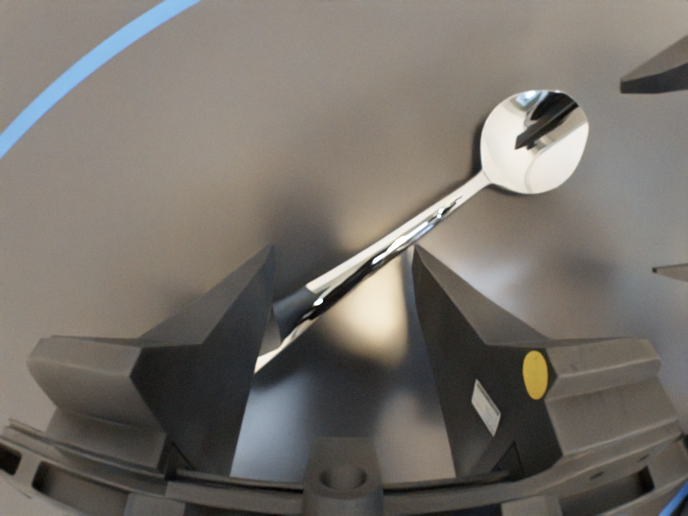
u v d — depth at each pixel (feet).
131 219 0.448
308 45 0.478
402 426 0.438
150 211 0.450
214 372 0.262
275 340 0.398
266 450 0.429
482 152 0.437
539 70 0.490
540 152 0.467
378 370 0.443
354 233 0.457
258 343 0.361
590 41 0.504
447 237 0.460
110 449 0.171
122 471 0.177
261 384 0.437
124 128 0.459
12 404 0.413
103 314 0.436
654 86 0.271
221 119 0.464
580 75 0.494
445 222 0.462
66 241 0.442
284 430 0.433
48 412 0.417
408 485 0.191
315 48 0.478
